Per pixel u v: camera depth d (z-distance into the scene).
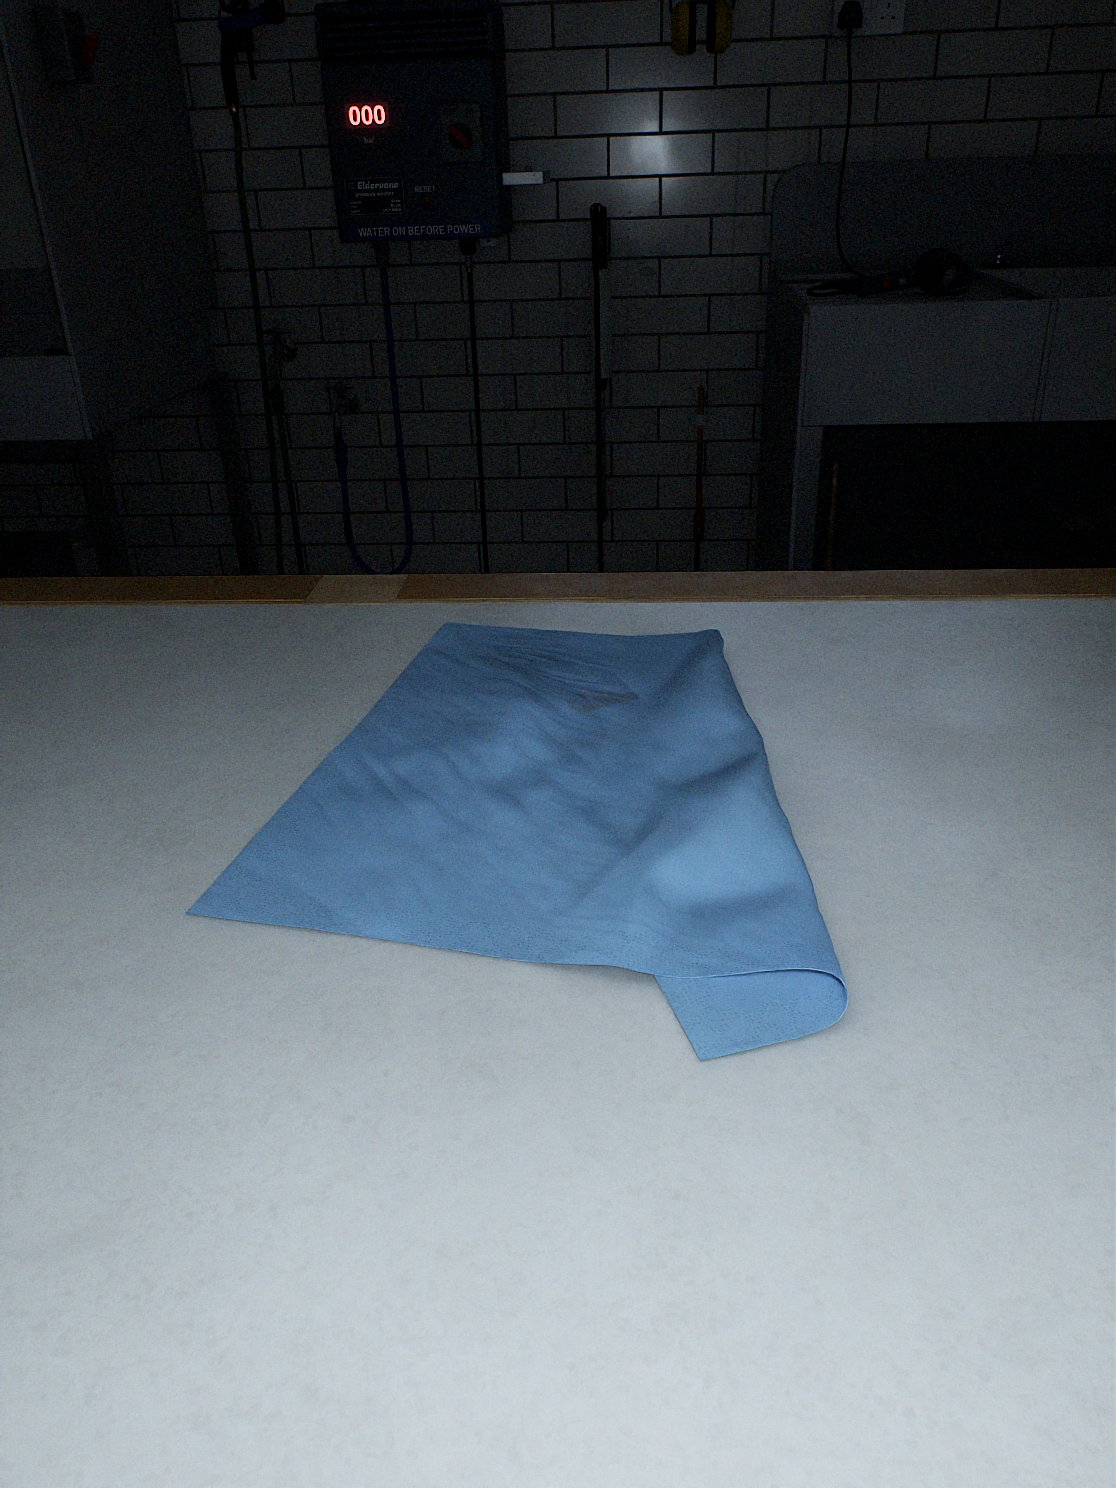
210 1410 0.263
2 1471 0.252
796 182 2.567
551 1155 0.327
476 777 0.526
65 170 2.064
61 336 2.779
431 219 2.467
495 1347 0.275
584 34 2.496
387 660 0.657
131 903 0.447
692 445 2.883
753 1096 0.345
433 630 0.697
